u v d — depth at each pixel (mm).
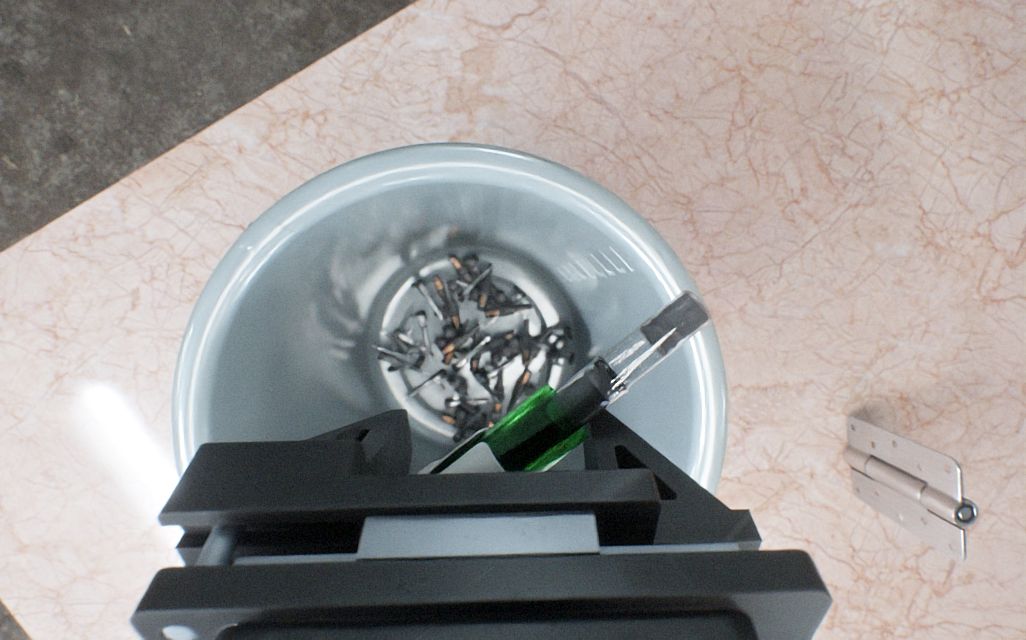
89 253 518
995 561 606
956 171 561
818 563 593
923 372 580
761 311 563
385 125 523
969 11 546
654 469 134
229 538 95
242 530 99
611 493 97
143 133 1287
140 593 552
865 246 563
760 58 538
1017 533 604
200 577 84
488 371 547
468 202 324
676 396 313
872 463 540
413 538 92
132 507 543
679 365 302
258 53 1285
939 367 580
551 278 523
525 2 520
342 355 462
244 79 1289
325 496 96
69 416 531
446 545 91
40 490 536
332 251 328
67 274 519
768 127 545
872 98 549
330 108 519
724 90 539
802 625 88
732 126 543
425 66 520
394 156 266
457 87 524
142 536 546
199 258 525
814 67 542
